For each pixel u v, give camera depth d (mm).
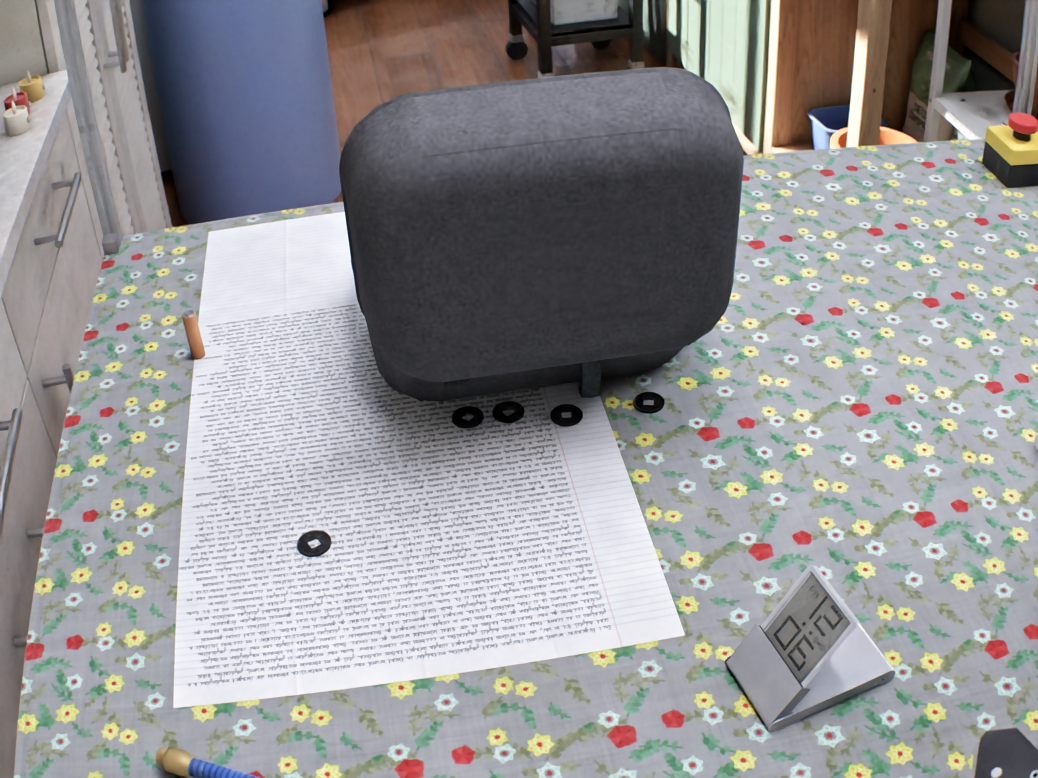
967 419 971
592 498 916
